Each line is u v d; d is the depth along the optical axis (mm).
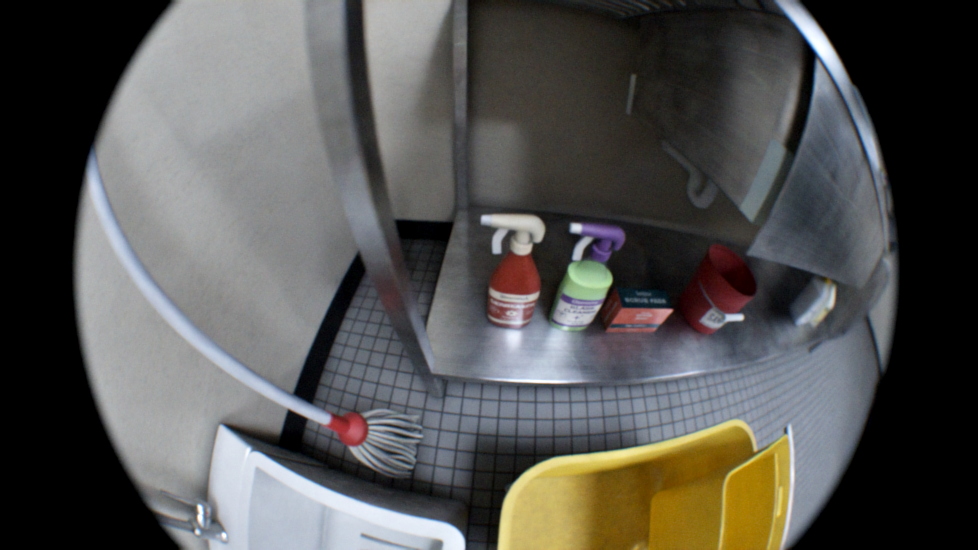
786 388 506
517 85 622
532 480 438
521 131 729
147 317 126
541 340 561
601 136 703
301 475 243
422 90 645
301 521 260
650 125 429
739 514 119
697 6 138
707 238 873
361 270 917
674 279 697
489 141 763
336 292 754
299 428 503
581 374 502
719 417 532
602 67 540
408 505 295
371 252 256
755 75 119
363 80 149
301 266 573
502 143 765
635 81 451
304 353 582
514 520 371
